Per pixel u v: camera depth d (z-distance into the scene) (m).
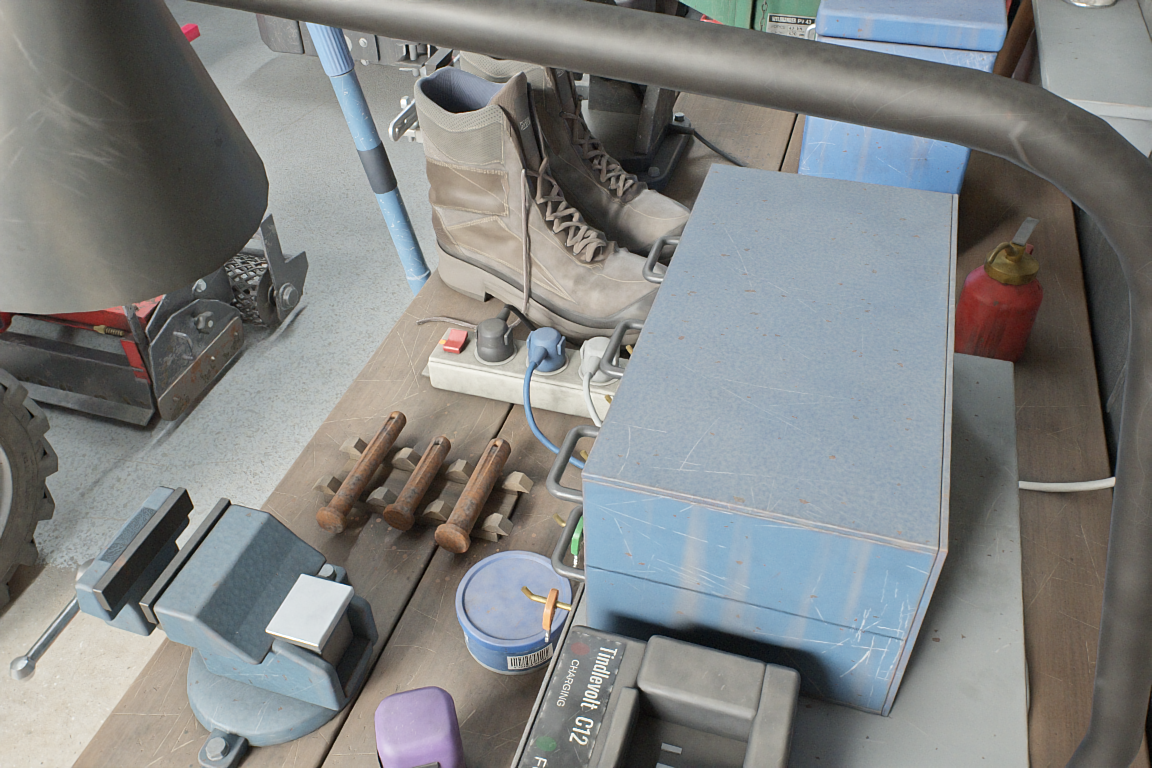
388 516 0.835
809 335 0.554
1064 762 0.676
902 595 0.462
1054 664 0.735
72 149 0.241
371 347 2.430
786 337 0.553
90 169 0.245
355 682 0.713
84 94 0.239
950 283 0.589
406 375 1.015
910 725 0.525
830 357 0.539
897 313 0.568
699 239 0.633
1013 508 0.640
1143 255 0.196
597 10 0.204
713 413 0.507
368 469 0.874
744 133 1.408
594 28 0.203
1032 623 0.764
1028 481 0.878
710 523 0.471
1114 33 1.102
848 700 0.529
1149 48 1.068
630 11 0.204
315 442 0.942
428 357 1.036
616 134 1.317
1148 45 1.074
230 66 3.802
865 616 0.480
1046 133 0.187
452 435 0.944
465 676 0.742
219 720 0.700
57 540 1.976
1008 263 0.951
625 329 0.646
